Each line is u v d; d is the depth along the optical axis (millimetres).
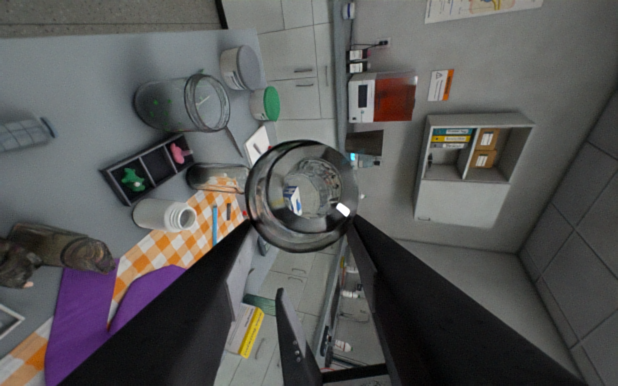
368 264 86
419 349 52
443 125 1851
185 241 456
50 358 273
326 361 1805
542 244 2246
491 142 1839
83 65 285
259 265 756
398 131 2264
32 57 244
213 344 68
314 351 1507
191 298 71
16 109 236
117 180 328
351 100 1836
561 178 2067
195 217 364
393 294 68
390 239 98
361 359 1984
